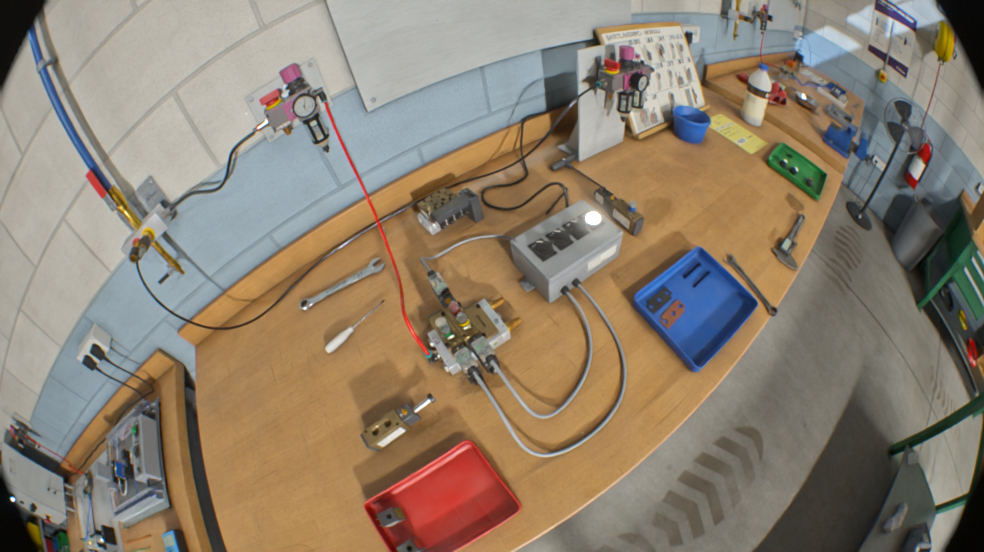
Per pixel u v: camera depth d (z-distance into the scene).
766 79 0.698
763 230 0.592
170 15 0.224
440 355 0.522
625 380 0.473
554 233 0.547
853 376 0.980
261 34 0.371
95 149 0.252
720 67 1.080
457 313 0.497
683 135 0.798
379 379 0.541
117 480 0.359
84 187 0.264
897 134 0.843
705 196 0.674
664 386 0.459
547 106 0.840
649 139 0.829
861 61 0.943
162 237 0.466
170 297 0.549
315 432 0.494
